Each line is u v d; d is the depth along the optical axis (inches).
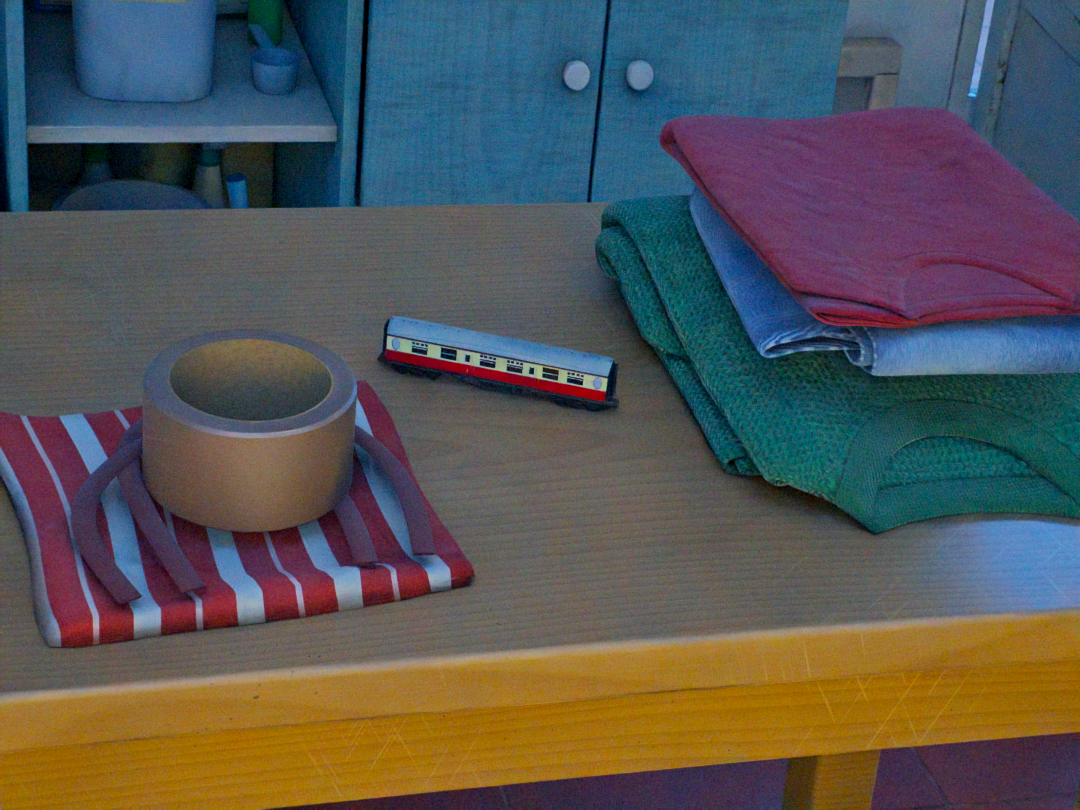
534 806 81.93
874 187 46.11
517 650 37.12
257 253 49.52
